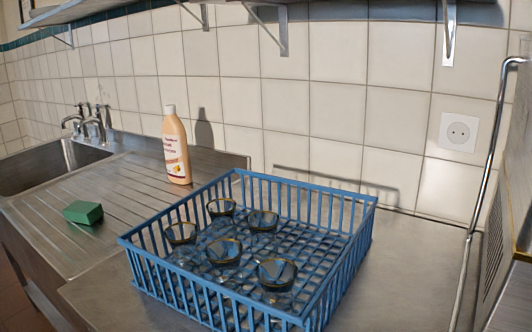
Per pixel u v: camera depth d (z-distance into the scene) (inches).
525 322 12.47
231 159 41.48
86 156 58.35
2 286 68.78
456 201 27.98
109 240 28.82
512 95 22.22
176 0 32.44
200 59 39.38
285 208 32.81
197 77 40.73
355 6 27.00
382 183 31.82
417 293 20.83
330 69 30.67
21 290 68.16
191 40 39.10
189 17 37.96
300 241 27.55
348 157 33.00
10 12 71.81
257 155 39.73
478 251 24.18
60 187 40.08
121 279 23.48
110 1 37.44
